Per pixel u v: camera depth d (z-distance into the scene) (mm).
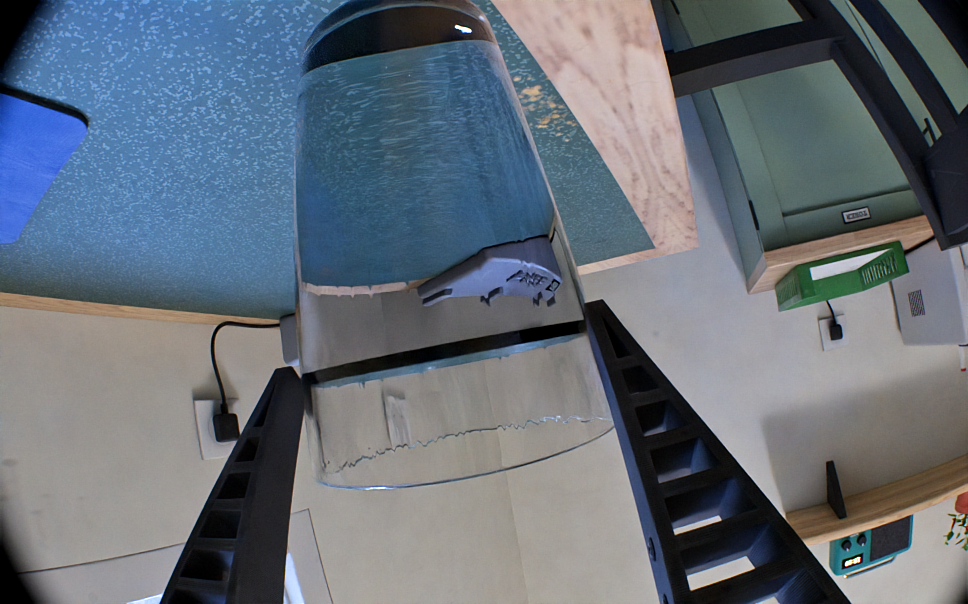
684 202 466
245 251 393
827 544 1061
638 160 351
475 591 1145
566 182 376
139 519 460
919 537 924
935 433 952
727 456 68
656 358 1323
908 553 932
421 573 973
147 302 469
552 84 237
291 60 178
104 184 217
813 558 51
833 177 774
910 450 985
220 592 64
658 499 66
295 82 194
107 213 251
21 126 130
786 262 787
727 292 1258
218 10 134
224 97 188
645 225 531
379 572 857
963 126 205
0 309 333
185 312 551
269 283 504
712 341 1265
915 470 969
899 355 1032
